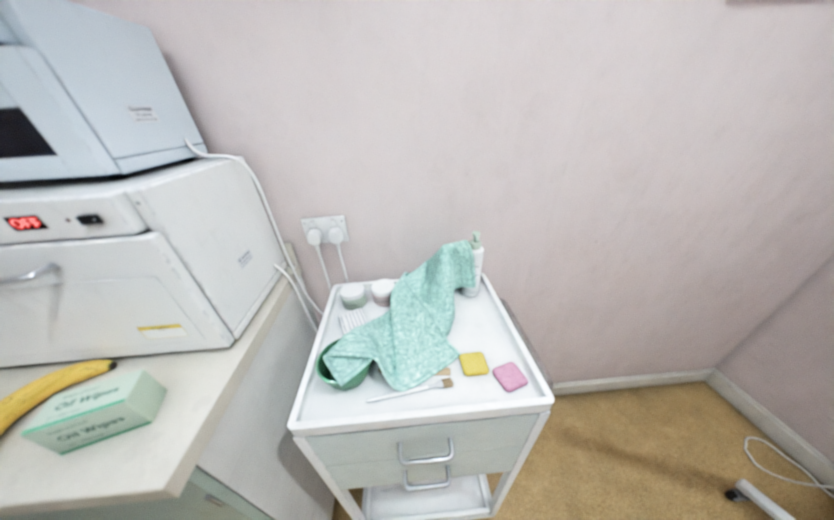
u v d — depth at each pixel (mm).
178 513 404
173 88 448
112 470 311
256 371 496
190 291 379
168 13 427
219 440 390
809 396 949
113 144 345
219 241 444
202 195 414
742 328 1069
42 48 282
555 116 560
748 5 478
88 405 322
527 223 707
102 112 335
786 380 1004
